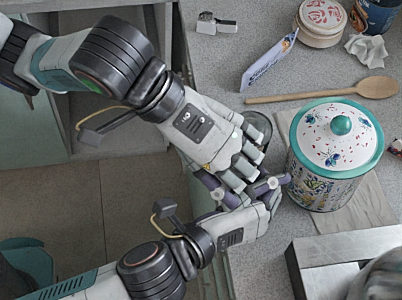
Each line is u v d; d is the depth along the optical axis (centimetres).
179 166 190.4
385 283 64.3
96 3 110.5
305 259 77.8
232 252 85.7
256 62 97.2
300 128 78.3
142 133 182.5
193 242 69.1
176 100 60.2
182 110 61.3
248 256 85.5
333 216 89.4
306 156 76.6
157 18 150.0
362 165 75.6
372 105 100.8
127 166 189.1
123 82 56.8
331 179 76.9
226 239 71.9
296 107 99.5
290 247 80.4
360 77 103.7
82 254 173.3
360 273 71.3
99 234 176.8
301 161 76.4
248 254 85.7
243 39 106.4
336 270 77.3
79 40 61.8
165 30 130.1
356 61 105.5
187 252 68.8
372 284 65.9
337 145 75.4
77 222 178.3
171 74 61.1
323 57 105.5
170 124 61.5
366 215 89.9
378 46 105.8
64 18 155.8
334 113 77.8
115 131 182.2
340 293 75.7
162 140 181.7
